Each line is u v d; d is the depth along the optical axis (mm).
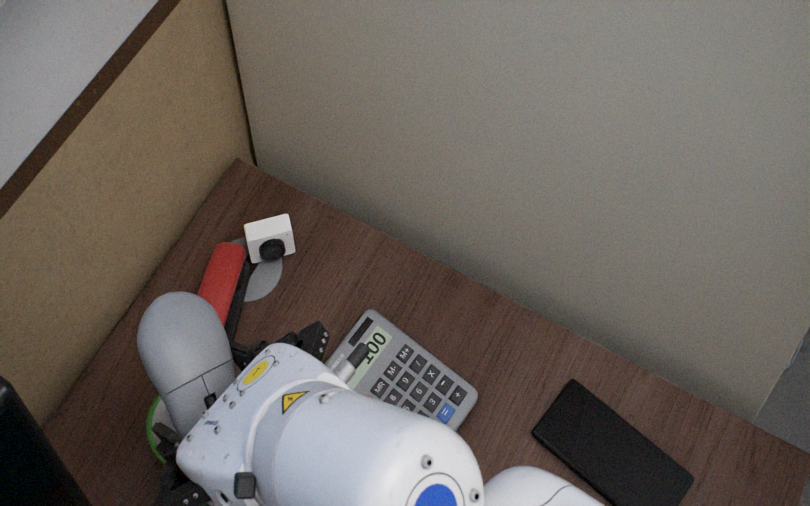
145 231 1089
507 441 1020
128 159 1008
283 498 542
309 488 512
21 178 868
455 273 1117
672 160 870
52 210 925
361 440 493
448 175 1058
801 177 808
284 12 1009
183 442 659
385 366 1042
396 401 1022
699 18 751
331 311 1094
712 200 879
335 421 522
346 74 1027
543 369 1059
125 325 1086
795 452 1013
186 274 1117
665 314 1031
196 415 715
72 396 1045
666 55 792
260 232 1093
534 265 1092
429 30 915
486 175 1024
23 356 967
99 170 970
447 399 1028
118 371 1059
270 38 1052
